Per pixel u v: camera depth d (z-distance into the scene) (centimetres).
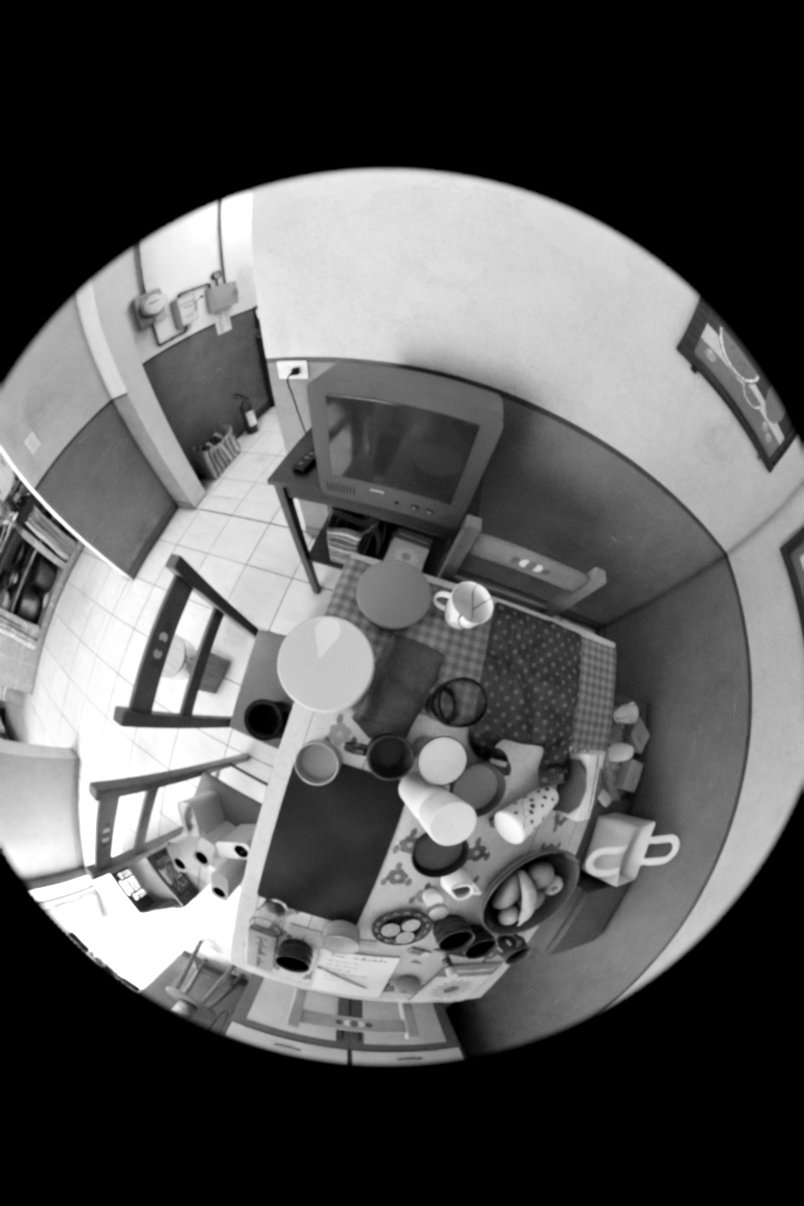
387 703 53.9
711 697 52.6
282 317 43.9
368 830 45.8
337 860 42.7
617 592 112.5
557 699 56.7
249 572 146.3
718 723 44.6
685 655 73.8
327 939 31.1
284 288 33.8
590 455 61.7
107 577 138.2
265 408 203.6
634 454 52.1
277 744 78.1
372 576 56.0
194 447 144.3
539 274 18.8
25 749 44.1
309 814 46.1
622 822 57.9
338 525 109.3
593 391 42.9
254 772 111.5
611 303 16.0
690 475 43.1
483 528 112.6
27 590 92.3
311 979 24.6
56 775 64.4
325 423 46.1
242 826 64.5
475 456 44.8
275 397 74.5
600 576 50.7
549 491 82.0
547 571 56.9
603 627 143.5
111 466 88.6
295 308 41.1
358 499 65.9
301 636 30.1
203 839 50.1
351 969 28.3
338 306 40.9
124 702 112.8
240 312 99.3
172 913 63.6
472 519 52.1
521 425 64.0
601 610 131.8
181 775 60.1
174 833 59.8
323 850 43.3
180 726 52.8
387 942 33.2
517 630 61.7
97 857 20.9
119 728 106.8
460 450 44.4
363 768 50.8
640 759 81.2
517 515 98.6
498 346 43.7
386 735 44.6
